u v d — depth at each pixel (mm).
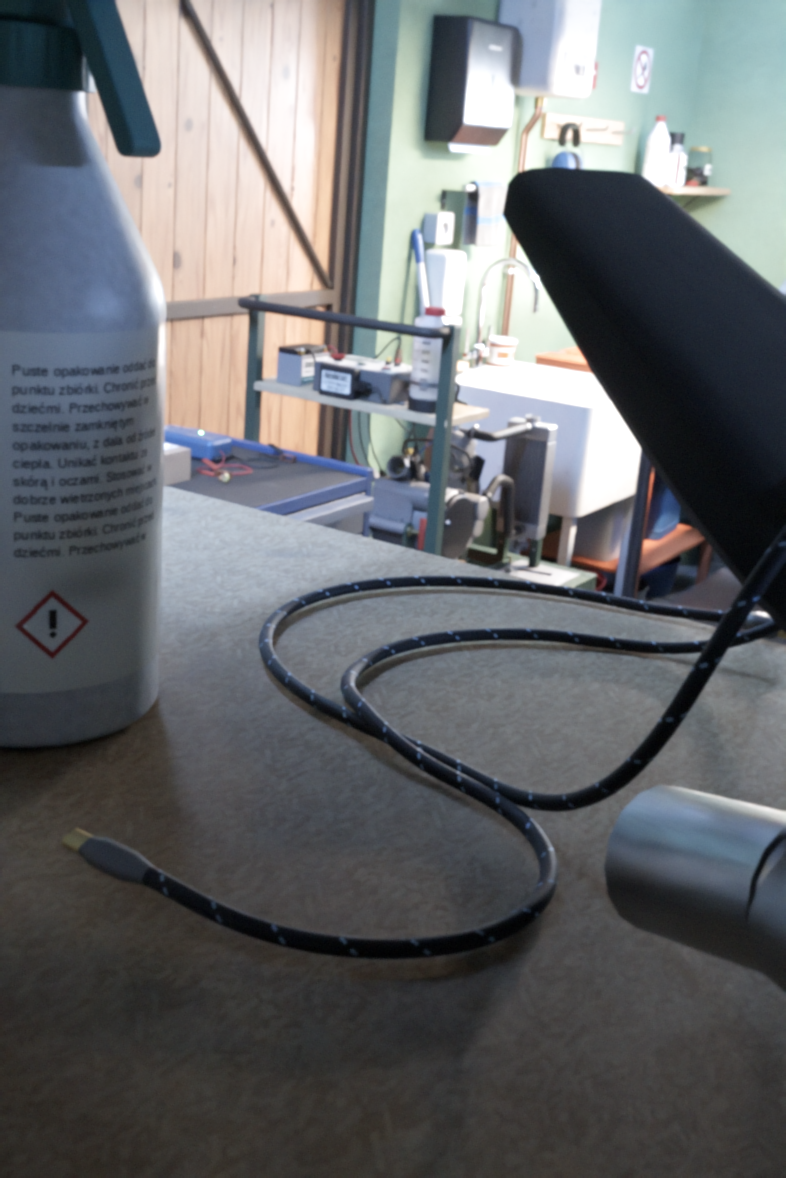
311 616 535
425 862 359
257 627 518
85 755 404
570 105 4617
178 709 441
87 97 2961
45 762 398
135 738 418
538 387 4558
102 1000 293
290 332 3801
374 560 612
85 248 370
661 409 345
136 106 364
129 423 388
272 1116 262
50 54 363
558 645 524
